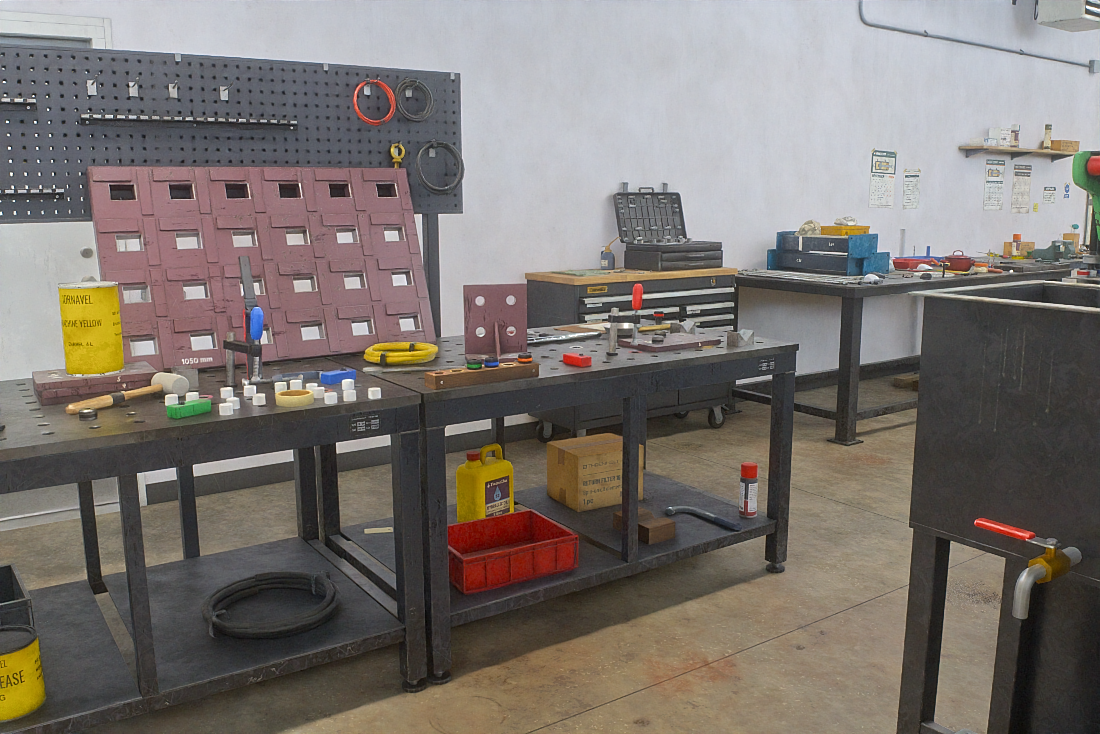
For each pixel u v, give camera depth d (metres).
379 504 4.257
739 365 3.165
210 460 2.198
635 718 2.476
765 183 6.210
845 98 6.548
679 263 5.296
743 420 5.835
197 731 2.408
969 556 3.572
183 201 2.869
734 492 4.402
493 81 4.948
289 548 3.155
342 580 2.887
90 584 2.862
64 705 2.143
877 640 2.898
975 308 1.527
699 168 5.859
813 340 6.712
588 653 2.841
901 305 7.256
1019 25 7.680
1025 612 1.344
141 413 2.270
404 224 3.271
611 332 3.077
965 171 7.505
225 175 2.951
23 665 2.080
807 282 5.302
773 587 3.314
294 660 2.404
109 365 2.461
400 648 2.621
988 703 2.513
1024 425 1.476
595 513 3.502
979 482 1.552
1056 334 1.418
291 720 2.467
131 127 2.825
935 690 1.716
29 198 2.691
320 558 3.066
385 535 3.279
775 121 6.183
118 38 3.896
